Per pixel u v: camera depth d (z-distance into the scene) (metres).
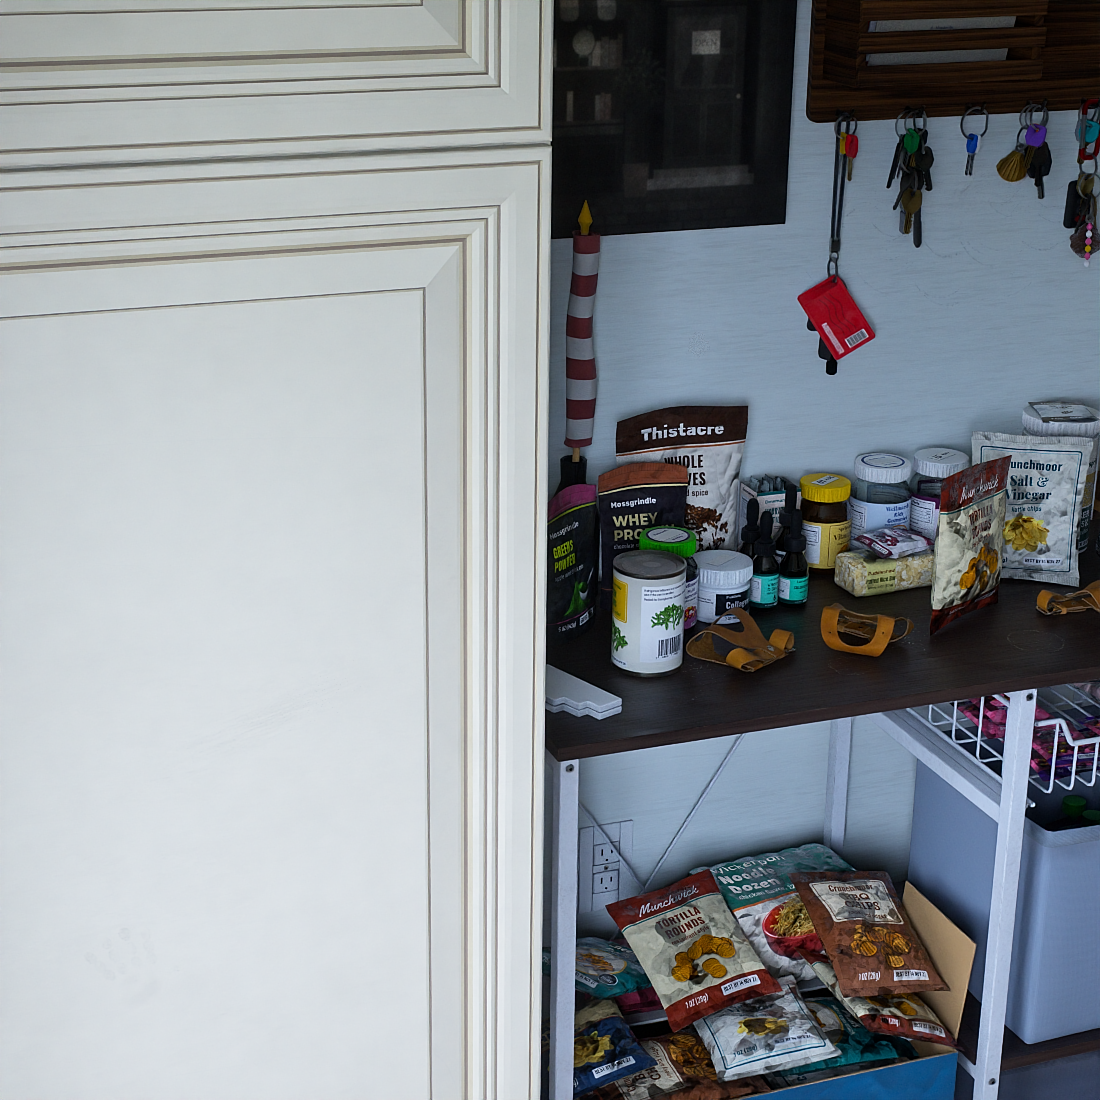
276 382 1.563
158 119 1.467
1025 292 2.509
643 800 2.555
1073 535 2.374
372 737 1.691
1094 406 2.600
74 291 1.492
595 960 2.336
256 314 1.541
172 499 1.565
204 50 1.471
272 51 1.489
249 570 1.605
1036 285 2.512
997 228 2.466
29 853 1.618
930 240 2.439
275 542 1.605
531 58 1.548
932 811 2.476
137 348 1.518
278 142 1.502
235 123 1.487
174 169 1.483
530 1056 1.849
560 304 2.300
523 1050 1.843
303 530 1.610
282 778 1.674
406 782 1.716
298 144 1.507
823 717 2.080
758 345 2.404
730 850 2.627
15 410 1.501
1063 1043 2.358
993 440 2.360
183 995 1.707
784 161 2.300
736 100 2.256
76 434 1.522
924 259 2.445
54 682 1.579
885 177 2.391
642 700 2.088
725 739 2.568
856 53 2.231
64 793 1.612
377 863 1.731
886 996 2.337
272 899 1.707
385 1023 1.786
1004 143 2.432
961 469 2.437
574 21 2.162
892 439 2.511
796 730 2.602
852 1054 2.290
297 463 1.590
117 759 1.618
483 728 1.727
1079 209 2.461
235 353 1.545
